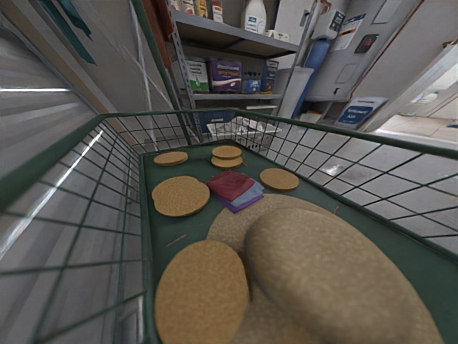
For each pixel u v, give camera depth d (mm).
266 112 1407
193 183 296
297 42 1293
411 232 216
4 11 479
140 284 322
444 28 1089
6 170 246
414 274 176
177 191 272
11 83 371
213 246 182
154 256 191
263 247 139
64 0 416
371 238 220
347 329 87
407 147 172
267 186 324
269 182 328
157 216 251
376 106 1469
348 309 93
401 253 200
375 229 234
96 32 706
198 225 236
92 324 236
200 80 944
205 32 761
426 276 175
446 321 140
